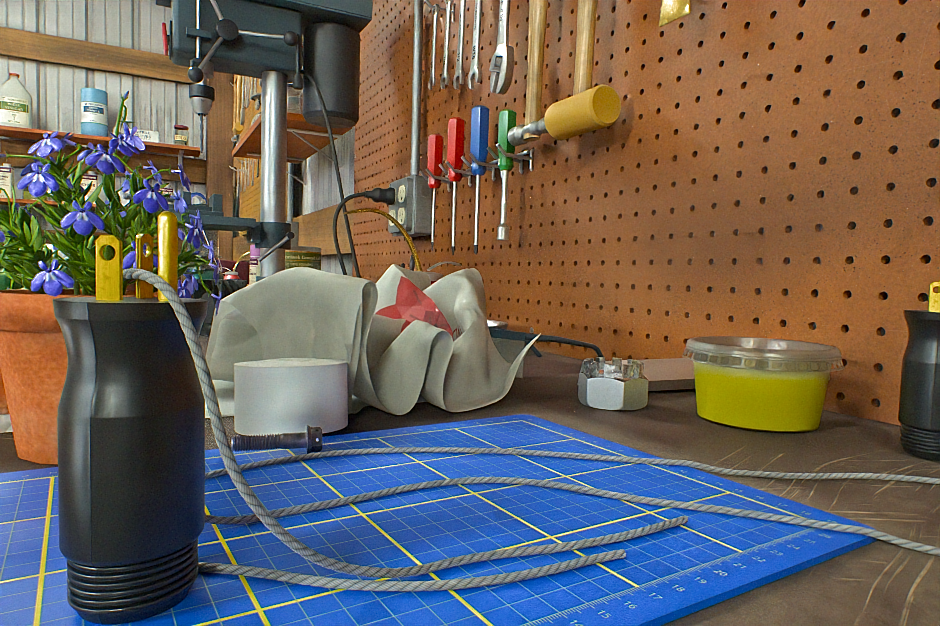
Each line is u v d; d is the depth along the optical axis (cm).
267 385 33.6
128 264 27.8
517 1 87.0
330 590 17.9
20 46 333.4
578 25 67.8
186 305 16.0
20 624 15.7
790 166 50.7
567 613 17.0
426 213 110.7
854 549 22.7
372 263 142.0
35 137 332.8
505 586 18.4
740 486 28.1
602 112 64.4
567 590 18.2
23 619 16.0
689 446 36.1
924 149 41.8
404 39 124.4
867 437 39.5
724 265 56.2
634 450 33.7
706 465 30.7
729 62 55.7
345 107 122.6
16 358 28.3
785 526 23.6
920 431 34.6
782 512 25.1
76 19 347.2
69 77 347.4
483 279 96.2
